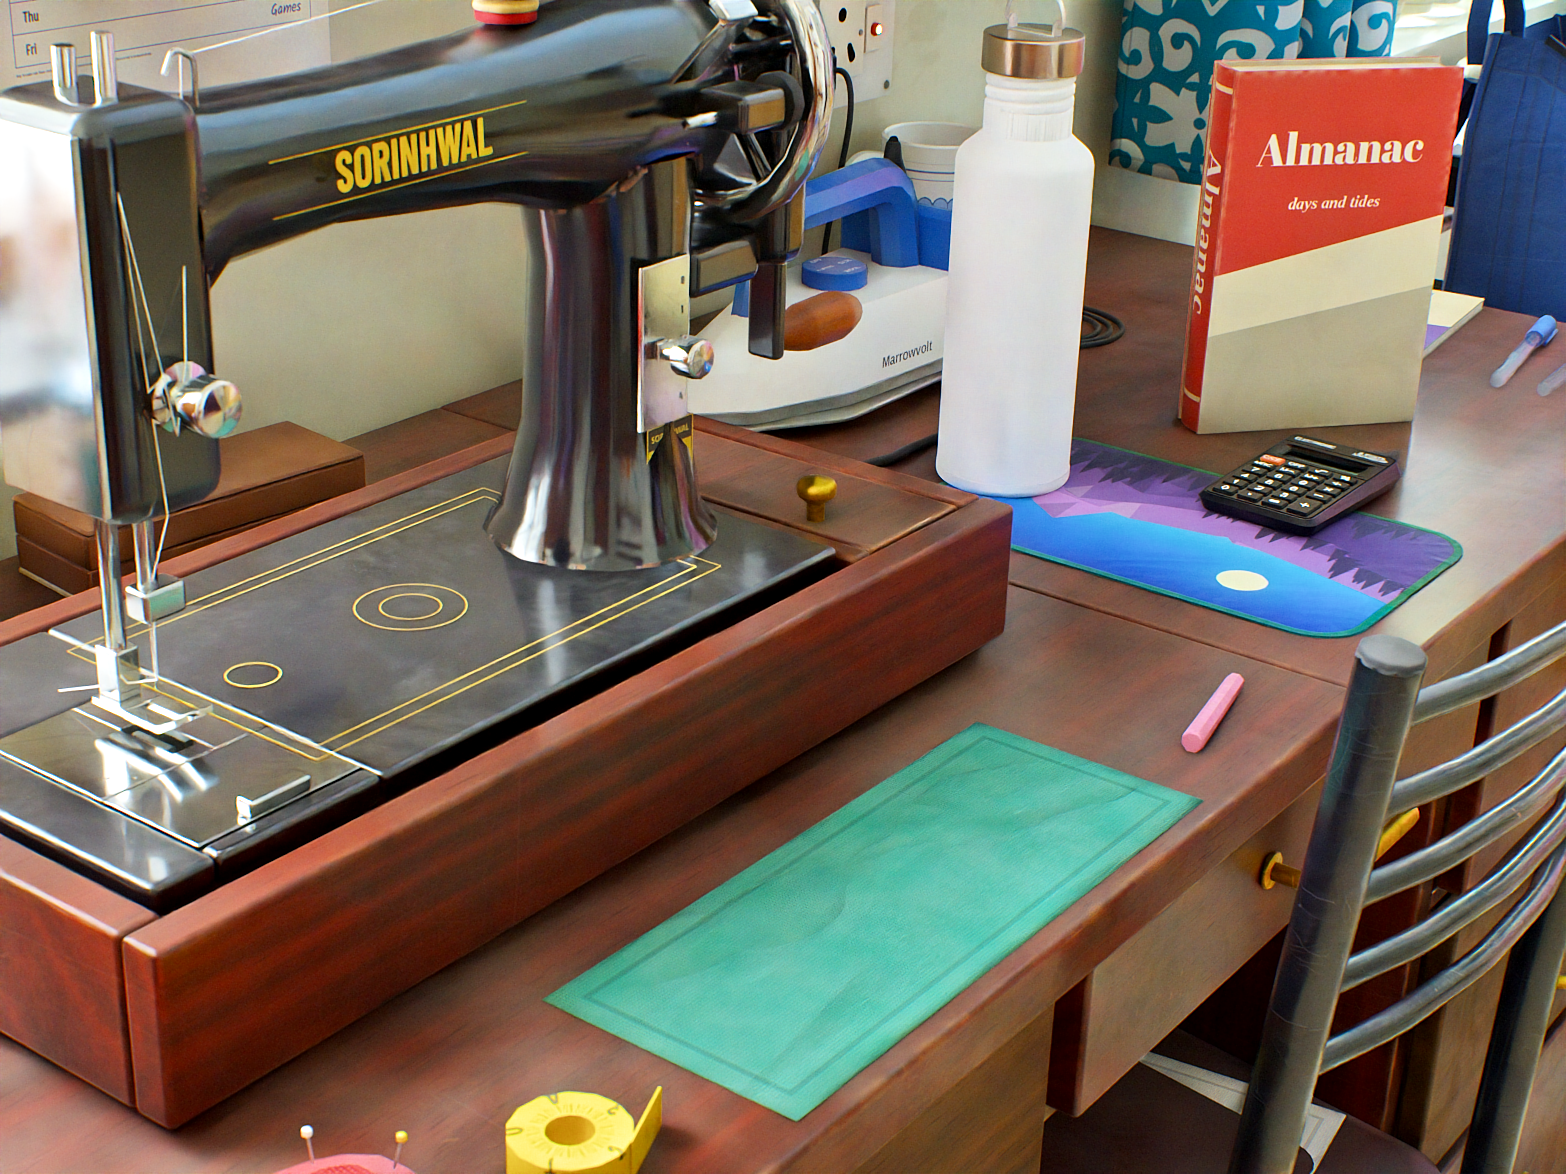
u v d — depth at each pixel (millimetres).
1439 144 1346
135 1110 760
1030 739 1019
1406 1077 1408
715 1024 814
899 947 863
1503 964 1455
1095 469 1320
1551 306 1699
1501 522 1270
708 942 862
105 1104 763
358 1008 796
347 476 1195
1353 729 891
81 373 755
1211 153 1333
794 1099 776
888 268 1452
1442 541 1239
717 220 1016
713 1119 766
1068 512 1259
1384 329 1385
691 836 933
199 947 727
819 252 1690
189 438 786
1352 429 1399
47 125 733
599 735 866
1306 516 1232
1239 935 1069
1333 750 907
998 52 1195
